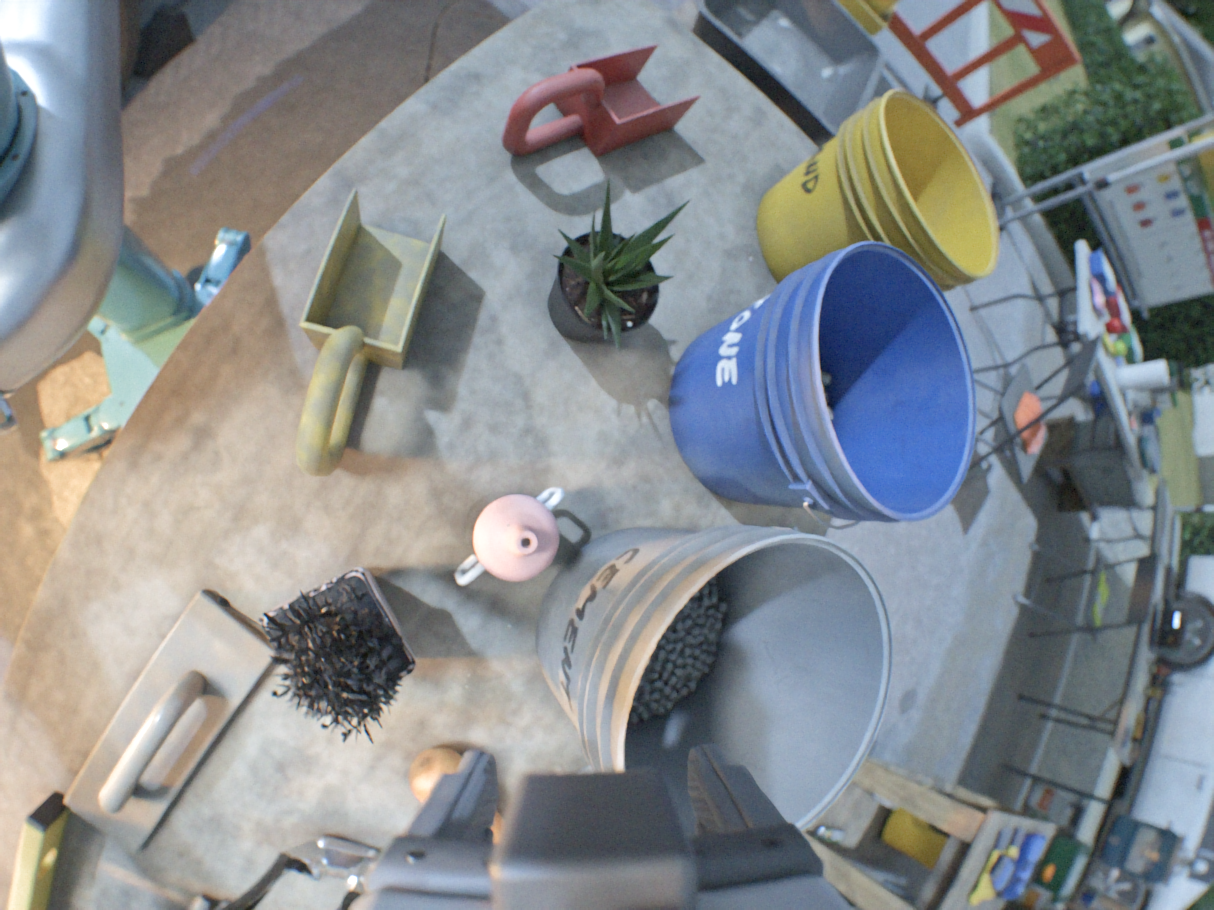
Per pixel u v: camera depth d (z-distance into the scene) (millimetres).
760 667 473
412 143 451
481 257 475
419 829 105
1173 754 2609
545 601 464
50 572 285
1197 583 3181
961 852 926
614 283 431
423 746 414
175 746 308
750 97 656
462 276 467
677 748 437
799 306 357
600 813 73
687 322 567
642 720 493
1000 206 2587
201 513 355
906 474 460
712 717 470
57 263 180
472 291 470
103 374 860
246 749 346
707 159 605
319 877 311
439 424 449
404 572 426
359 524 413
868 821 1557
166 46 856
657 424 541
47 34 152
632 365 534
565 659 368
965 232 540
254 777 345
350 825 374
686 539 349
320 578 394
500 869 57
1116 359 1626
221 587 357
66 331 209
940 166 534
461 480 454
